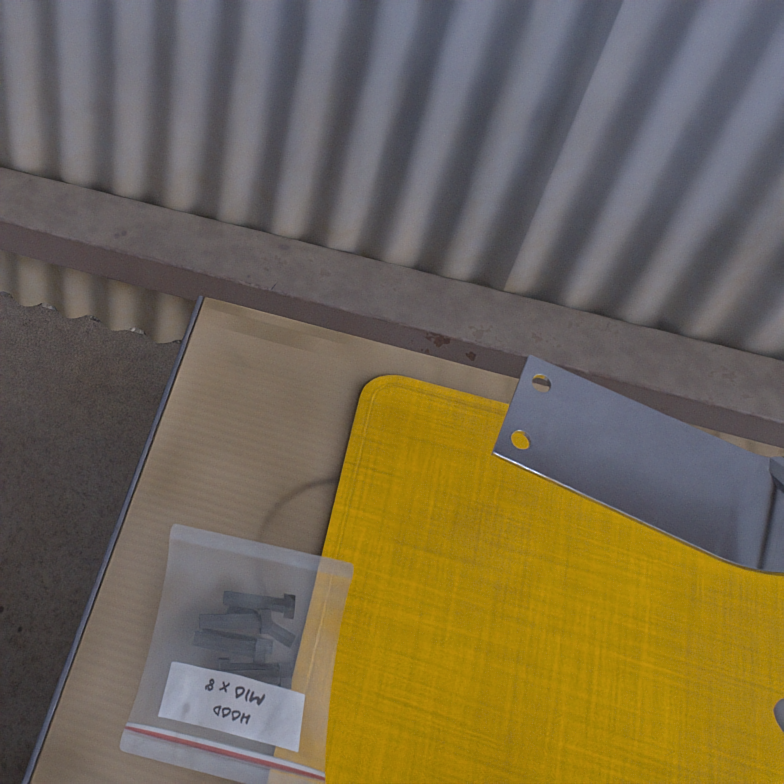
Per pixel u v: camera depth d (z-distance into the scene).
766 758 0.650
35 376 1.859
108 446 1.777
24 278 1.895
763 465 0.481
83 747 0.661
